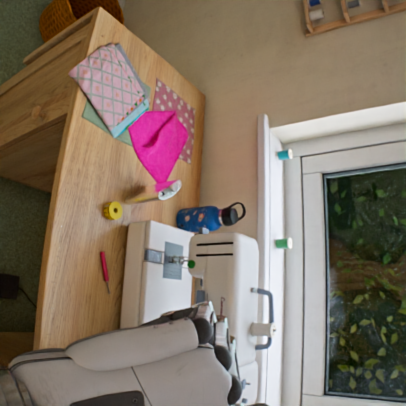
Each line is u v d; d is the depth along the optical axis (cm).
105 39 80.3
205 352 19.2
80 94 72.8
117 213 77.2
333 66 97.8
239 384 20.0
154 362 18.0
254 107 109.8
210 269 68.6
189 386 17.9
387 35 90.4
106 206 75.6
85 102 73.9
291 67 105.9
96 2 155.1
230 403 19.4
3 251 123.7
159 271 77.3
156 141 90.9
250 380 65.9
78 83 71.9
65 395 15.4
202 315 21.3
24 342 99.1
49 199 144.6
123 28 86.2
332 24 99.8
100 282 72.7
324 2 105.0
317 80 99.7
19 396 14.2
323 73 99.1
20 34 135.6
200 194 112.7
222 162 111.2
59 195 66.3
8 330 120.6
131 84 84.8
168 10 150.6
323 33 102.4
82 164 72.0
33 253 135.0
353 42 95.9
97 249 73.1
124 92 82.4
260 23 117.7
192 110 111.0
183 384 17.8
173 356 18.5
